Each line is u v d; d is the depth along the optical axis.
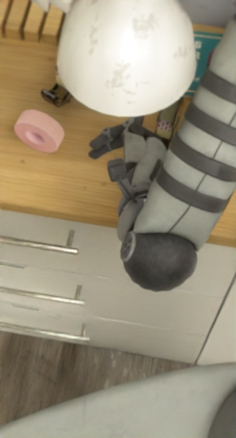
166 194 0.656
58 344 1.760
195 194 0.643
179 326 1.400
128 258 0.689
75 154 1.003
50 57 1.078
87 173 0.989
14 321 1.588
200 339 1.458
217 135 0.622
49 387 1.713
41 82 1.057
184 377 0.669
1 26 1.062
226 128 0.618
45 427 0.647
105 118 1.030
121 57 0.580
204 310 1.282
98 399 0.659
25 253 1.175
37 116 0.948
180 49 0.598
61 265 1.197
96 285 1.260
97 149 0.898
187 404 0.657
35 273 1.259
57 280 1.273
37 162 0.996
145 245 0.678
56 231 1.064
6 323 1.497
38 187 0.979
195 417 0.652
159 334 1.477
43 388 1.711
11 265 1.241
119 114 0.621
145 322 1.416
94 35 0.580
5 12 1.071
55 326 1.565
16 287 1.354
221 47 0.617
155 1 0.567
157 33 0.578
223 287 1.157
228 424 0.611
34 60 1.075
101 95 0.608
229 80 0.609
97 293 1.301
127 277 1.194
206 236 0.686
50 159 0.999
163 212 0.661
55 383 1.717
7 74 1.063
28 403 1.695
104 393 0.662
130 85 0.593
